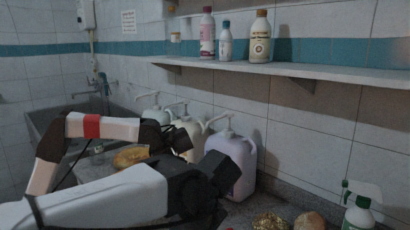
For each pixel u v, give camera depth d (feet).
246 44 3.088
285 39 2.688
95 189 0.869
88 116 2.075
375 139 2.226
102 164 4.026
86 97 8.371
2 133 6.976
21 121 7.222
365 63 2.158
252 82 3.142
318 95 2.549
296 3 2.507
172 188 1.001
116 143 4.902
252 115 3.256
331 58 2.372
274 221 2.537
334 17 2.266
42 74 7.331
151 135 2.155
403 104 2.013
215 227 1.489
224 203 3.021
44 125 7.530
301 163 2.868
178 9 3.931
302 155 2.836
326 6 2.296
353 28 2.167
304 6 2.453
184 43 4.000
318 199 2.713
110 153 4.419
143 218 0.954
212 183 1.263
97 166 3.963
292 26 2.596
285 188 3.018
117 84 6.368
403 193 2.155
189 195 1.050
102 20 6.288
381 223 2.319
